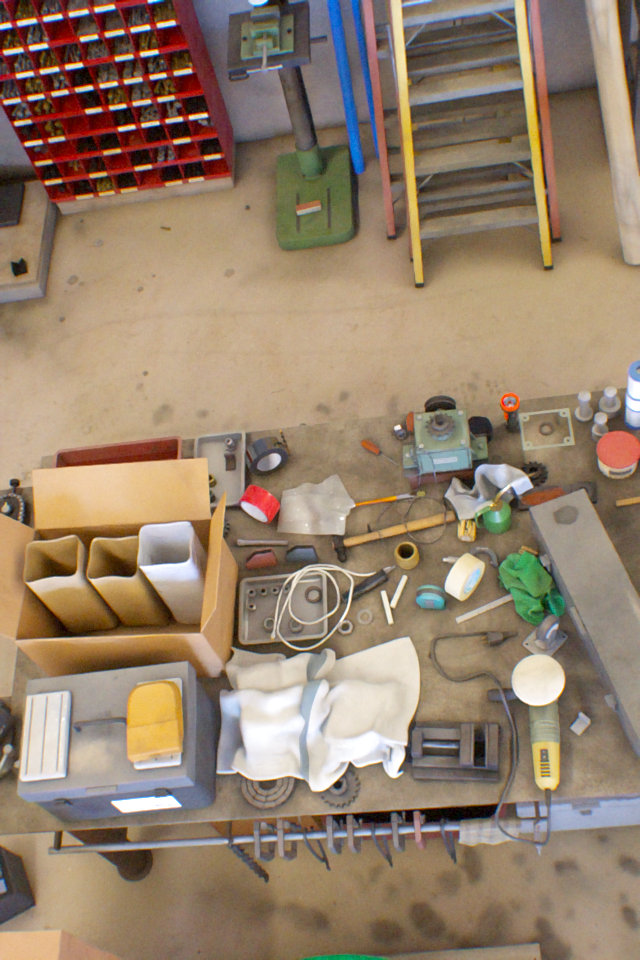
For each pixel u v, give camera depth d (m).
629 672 2.872
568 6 4.849
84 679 2.989
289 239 5.013
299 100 4.819
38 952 2.777
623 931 3.429
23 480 4.708
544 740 2.887
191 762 2.859
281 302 4.926
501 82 4.064
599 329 4.541
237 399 4.708
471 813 3.683
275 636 3.247
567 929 3.461
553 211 4.667
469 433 3.298
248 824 3.591
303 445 3.562
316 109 5.300
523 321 4.631
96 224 5.384
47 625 3.269
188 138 5.044
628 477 3.292
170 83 4.844
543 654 3.070
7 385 4.985
